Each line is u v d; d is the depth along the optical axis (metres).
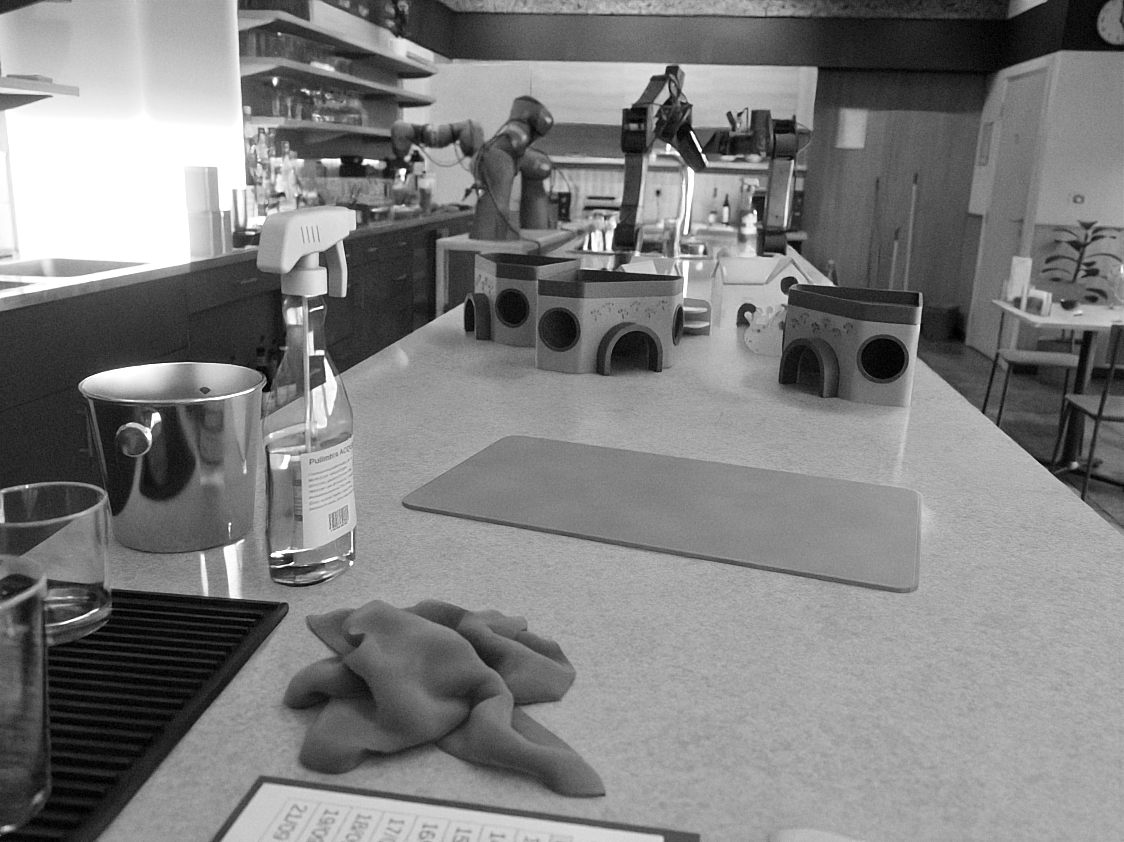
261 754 0.546
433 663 0.589
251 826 0.481
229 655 0.644
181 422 0.775
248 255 3.302
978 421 1.343
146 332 2.748
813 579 0.805
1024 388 6.355
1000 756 0.568
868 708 0.614
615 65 7.974
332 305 4.165
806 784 0.536
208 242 3.084
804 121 7.875
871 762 0.558
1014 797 0.531
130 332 2.669
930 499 1.013
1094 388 6.428
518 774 0.536
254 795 0.506
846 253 8.401
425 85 7.566
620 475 1.043
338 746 0.531
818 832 0.472
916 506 0.978
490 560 0.821
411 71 6.573
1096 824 0.511
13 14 2.880
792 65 7.788
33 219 3.031
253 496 0.863
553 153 8.548
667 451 1.151
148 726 0.556
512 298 1.983
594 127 8.445
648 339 1.588
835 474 1.086
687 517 0.925
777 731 0.585
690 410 1.349
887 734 0.586
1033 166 6.629
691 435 1.223
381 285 4.807
